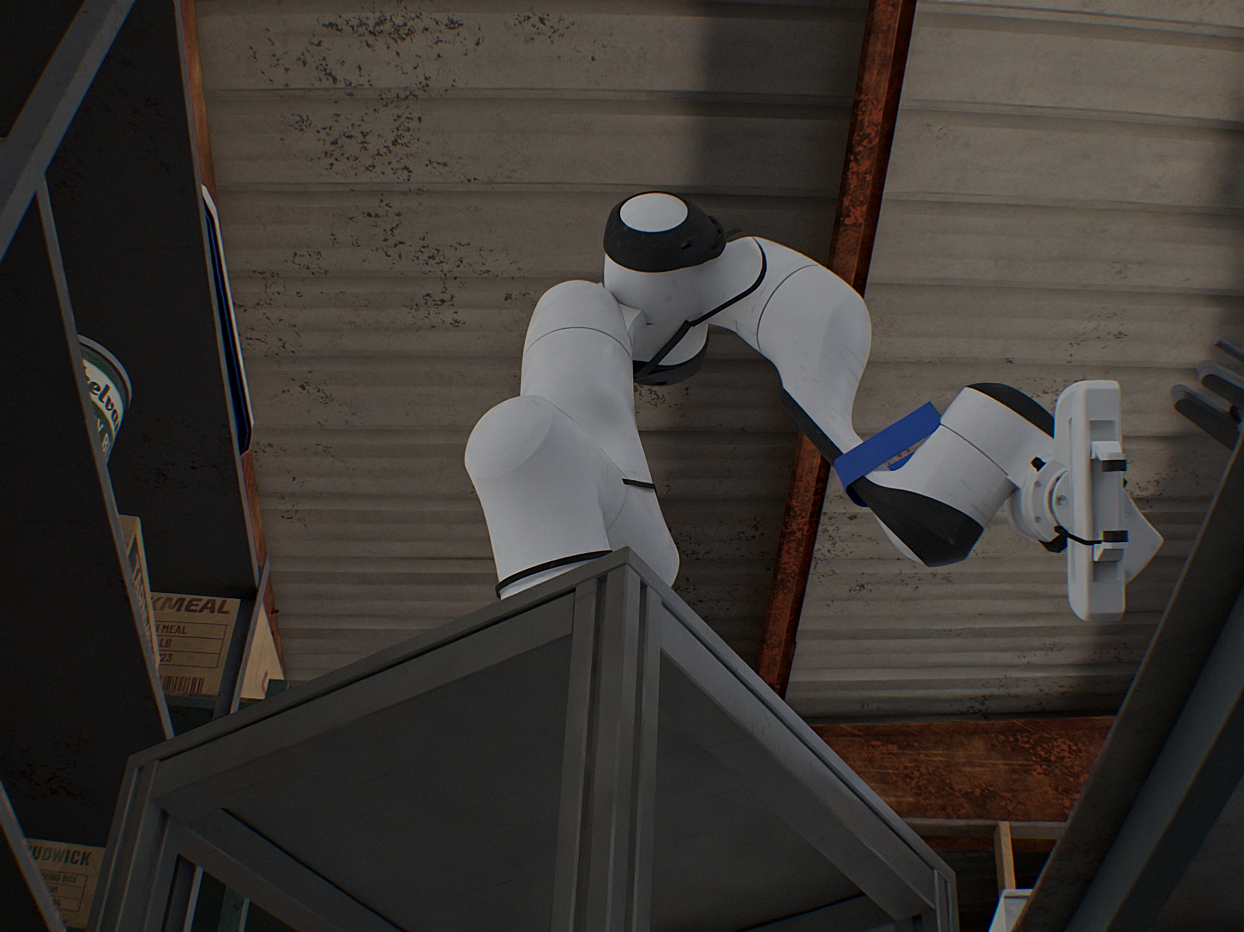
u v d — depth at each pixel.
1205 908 1.376
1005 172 4.487
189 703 2.836
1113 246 4.673
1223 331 4.916
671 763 1.187
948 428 1.525
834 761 1.186
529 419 1.429
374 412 5.071
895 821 1.241
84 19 1.584
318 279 4.725
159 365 2.257
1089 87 4.285
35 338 1.581
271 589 5.622
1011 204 4.599
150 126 1.971
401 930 1.393
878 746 5.978
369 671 1.130
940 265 4.715
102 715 2.034
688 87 4.271
